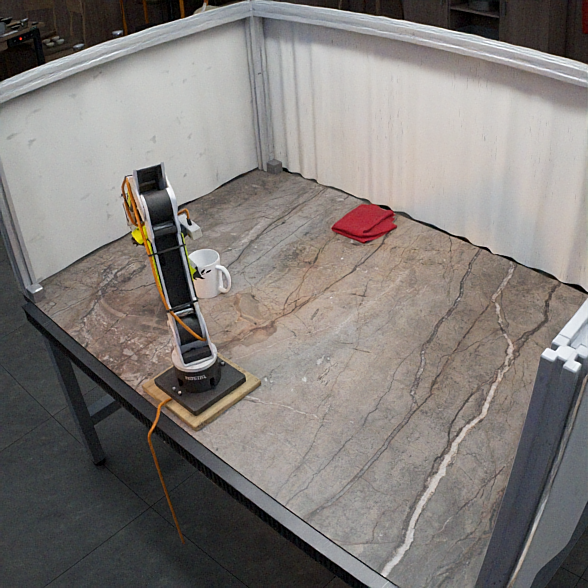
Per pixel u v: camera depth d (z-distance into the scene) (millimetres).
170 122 1946
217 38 1938
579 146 1445
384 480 1215
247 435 1329
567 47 5067
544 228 1640
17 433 2322
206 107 2018
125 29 6340
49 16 6189
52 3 5688
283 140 2208
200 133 2035
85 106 1707
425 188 1869
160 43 1798
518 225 1694
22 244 1678
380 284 1703
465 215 1817
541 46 4830
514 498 724
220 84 2026
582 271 1619
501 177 1648
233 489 1238
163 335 1597
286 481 1230
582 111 1395
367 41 1746
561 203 1566
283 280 1744
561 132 1469
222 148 2142
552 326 1525
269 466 1262
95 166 1814
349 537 1119
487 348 1483
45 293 1772
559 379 599
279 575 1824
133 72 1768
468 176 1744
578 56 5038
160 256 1327
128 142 1868
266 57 2052
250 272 1783
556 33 4847
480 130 1629
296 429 1334
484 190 1714
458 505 1152
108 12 6699
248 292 1713
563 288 1639
